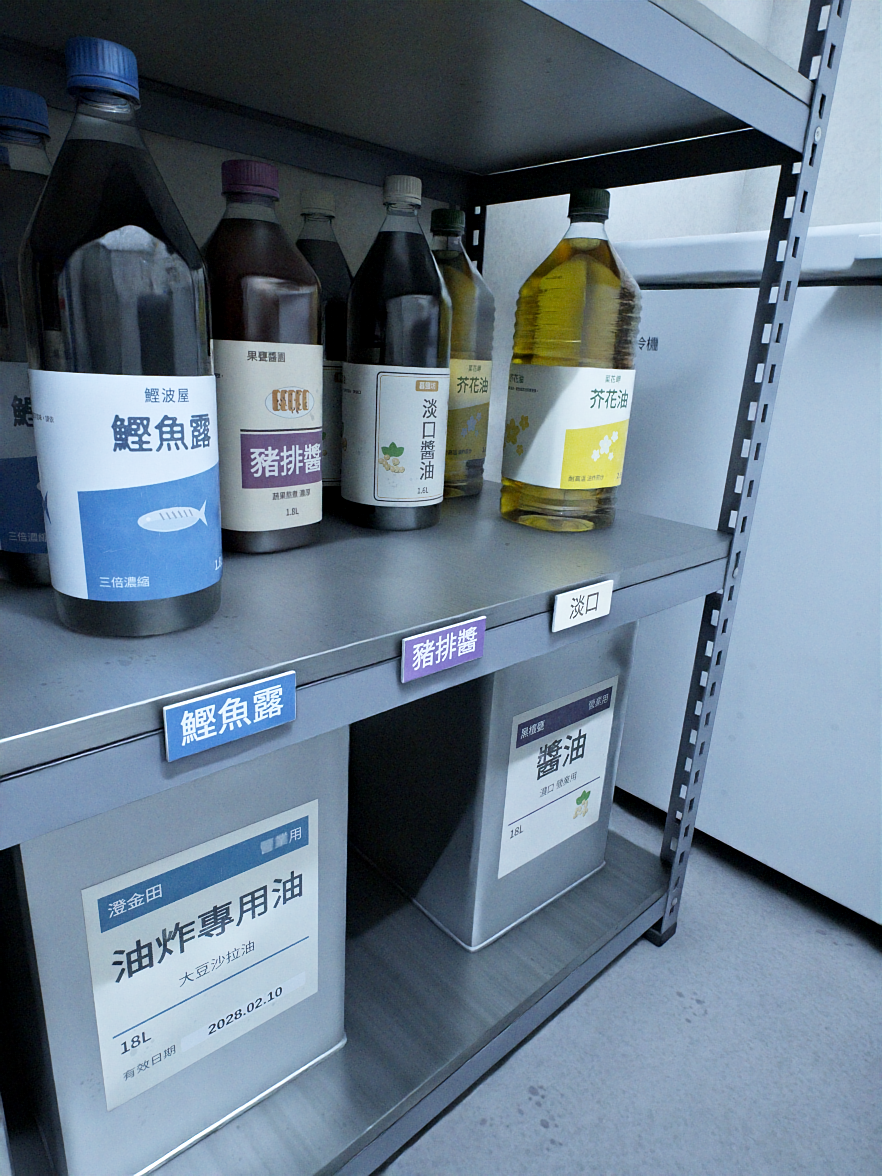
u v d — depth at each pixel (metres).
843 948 0.940
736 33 0.542
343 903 0.612
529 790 0.759
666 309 0.981
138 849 0.474
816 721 0.930
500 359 1.120
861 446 0.838
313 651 0.428
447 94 0.663
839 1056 0.790
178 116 0.712
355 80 0.641
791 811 0.975
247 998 0.571
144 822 0.472
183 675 0.388
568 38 0.533
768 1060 0.781
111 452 0.393
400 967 0.748
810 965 0.910
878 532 0.841
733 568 0.777
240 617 0.474
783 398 0.891
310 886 0.582
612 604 0.635
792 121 0.628
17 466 0.481
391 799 0.838
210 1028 0.555
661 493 1.034
